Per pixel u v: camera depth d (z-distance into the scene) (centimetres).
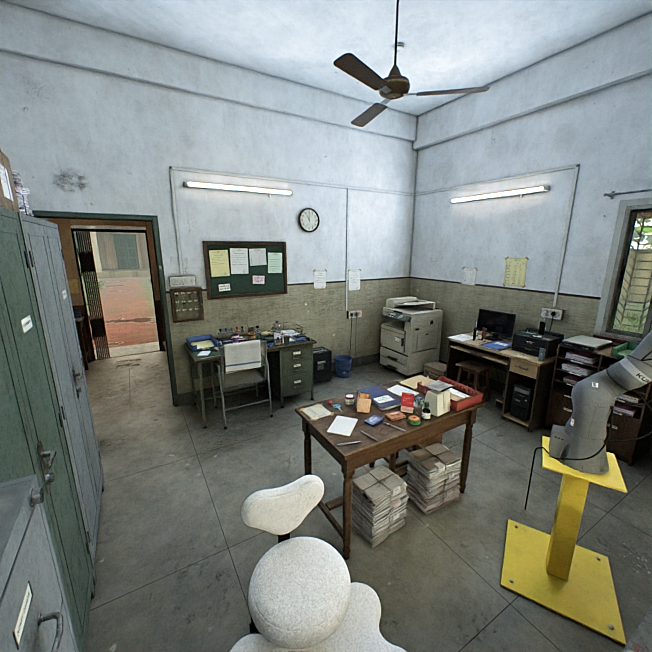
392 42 302.1
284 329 439.4
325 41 300.8
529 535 213.9
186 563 196.0
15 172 177.6
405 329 456.0
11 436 99.4
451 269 465.7
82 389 219.5
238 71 344.1
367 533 210.9
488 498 247.0
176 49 313.5
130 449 305.6
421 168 490.1
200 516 230.0
